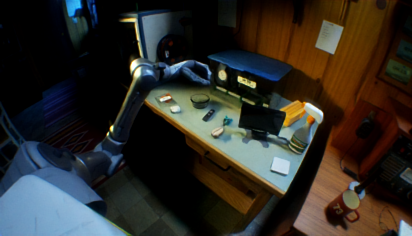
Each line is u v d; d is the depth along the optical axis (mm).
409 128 356
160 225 1095
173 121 838
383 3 380
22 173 133
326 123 875
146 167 1492
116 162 514
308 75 827
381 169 392
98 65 2354
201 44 1260
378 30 457
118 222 1081
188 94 1025
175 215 1161
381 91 565
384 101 570
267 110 634
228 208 1206
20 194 82
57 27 2439
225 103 952
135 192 1292
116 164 516
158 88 1088
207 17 1082
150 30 854
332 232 411
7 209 69
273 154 674
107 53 2063
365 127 516
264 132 707
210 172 1220
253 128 712
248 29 935
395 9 353
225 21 1007
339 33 600
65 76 3065
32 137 1718
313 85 833
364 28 502
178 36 931
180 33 1017
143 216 1139
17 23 1744
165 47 904
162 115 897
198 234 1053
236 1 875
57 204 84
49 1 2033
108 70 2336
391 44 431
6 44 1654
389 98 510
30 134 1761
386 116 457
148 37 868
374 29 469
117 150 515
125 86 1126
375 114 492
